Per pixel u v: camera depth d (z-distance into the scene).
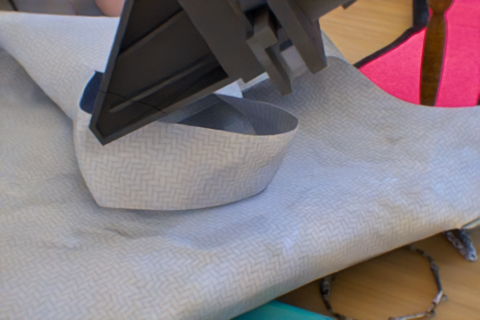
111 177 0.431
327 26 0.766
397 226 0.465
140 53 0.404
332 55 0.524
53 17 0.541
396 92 0.645
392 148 0.501
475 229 0.522
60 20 0.535
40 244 0.421
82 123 0.423
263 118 0.468
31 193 0.453
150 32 0.396
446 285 0.500
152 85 0.408
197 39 0.401
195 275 0.408
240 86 0.506
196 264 0.413
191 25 0.398
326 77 0.535
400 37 0.717
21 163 0.474
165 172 0.431
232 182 0.444
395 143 0.504
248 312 0.464
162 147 0.429
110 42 0.517
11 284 0.400
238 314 0.432
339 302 0.489
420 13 0.752
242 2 0.350
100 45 0.514
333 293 0.495
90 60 0.503
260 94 0.544
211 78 0.398
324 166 0.494
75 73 0.499
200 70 0.407
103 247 0.421
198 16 0.374
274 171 0.460
